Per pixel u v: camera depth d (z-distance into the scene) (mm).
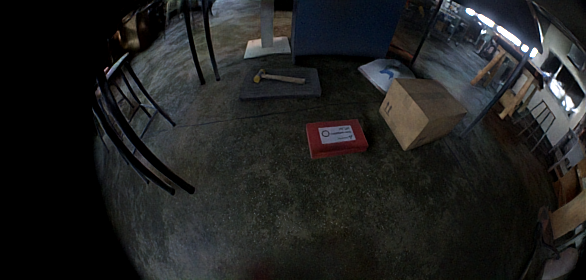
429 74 1488
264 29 979
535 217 618
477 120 801
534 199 747
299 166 596
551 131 2189
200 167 453
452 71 1845
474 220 581
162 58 781
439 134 807
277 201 488
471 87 1707
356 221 512
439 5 842
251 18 1671
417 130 664
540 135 1975
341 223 496
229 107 677
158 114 480
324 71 1048
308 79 904
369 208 553
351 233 480
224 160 513
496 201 676
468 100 1397
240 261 310
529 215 629
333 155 653
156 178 243
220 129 588
